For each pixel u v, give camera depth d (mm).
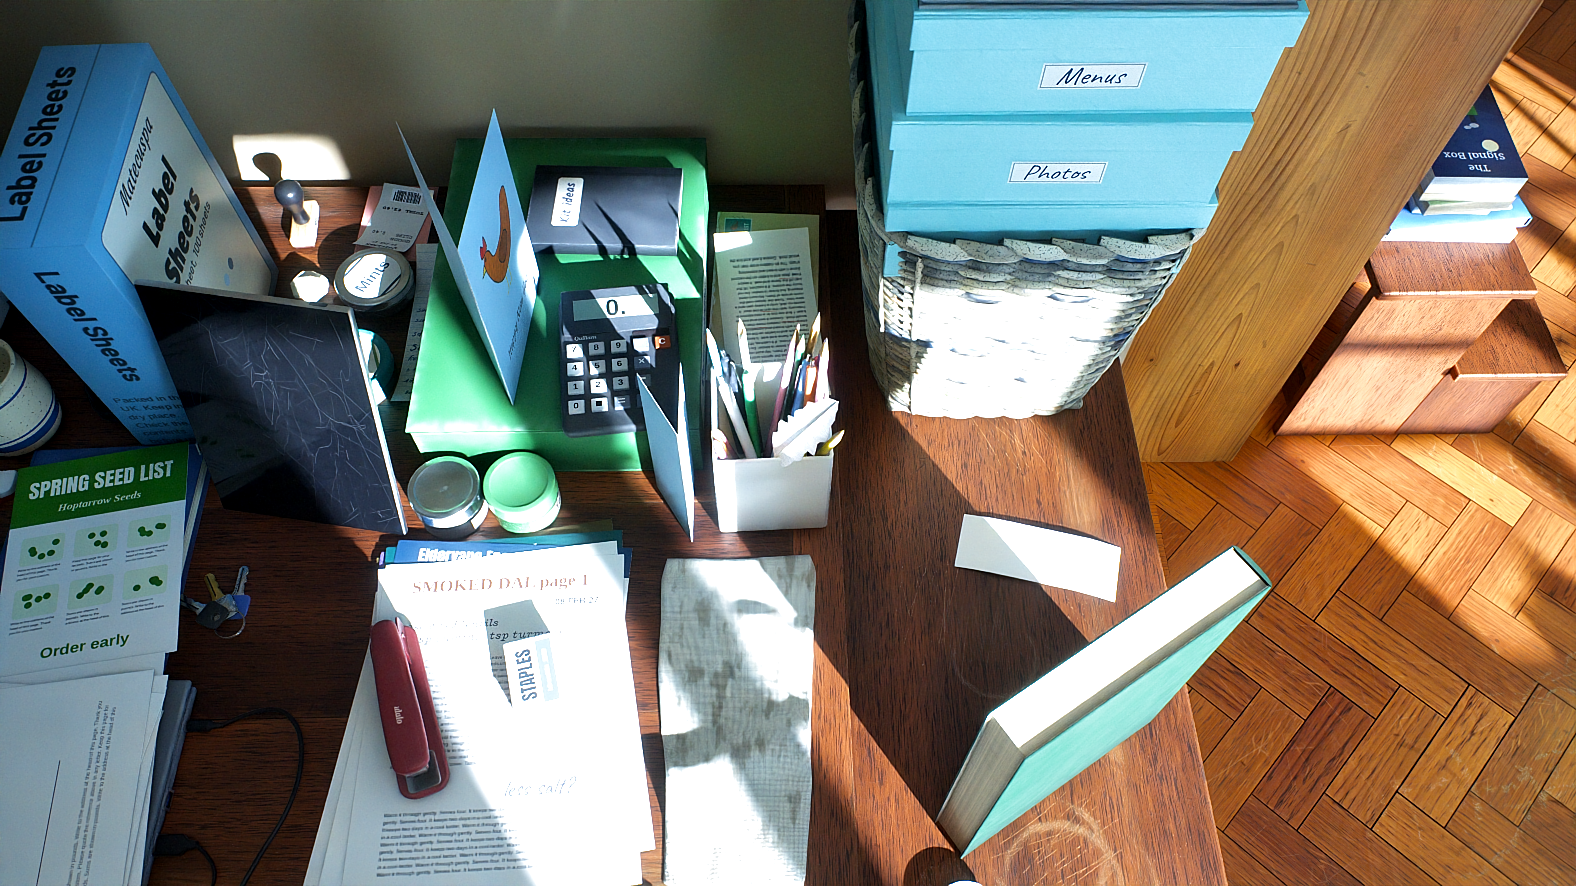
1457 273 1662
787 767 938
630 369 1036
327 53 1134
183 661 982
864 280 1033
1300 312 1626
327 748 945
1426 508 1944
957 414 1149
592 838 903
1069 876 938
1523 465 1990
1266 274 1552
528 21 1106
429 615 996
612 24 1111
